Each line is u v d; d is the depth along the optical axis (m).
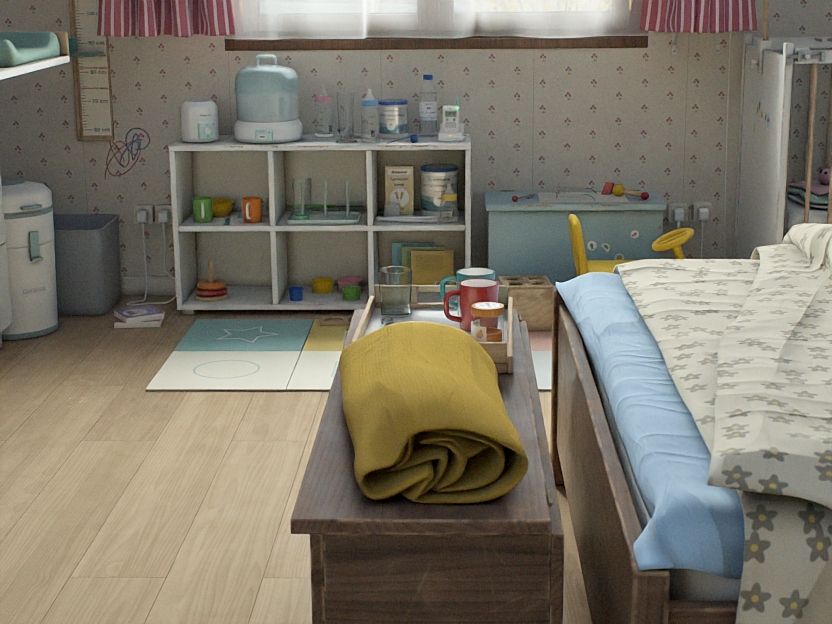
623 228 4.695
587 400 2.418
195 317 4.765
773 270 2.787
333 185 4.965
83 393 3.932
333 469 2.042
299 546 2.889
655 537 1.715
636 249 4.711
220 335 4.501
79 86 4.911
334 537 1.875
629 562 1.707
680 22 4.544
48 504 3.126
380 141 4.715
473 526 1.855
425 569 1.883
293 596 2.662
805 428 1.835
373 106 4.912
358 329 2.688
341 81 4.894
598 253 4.718
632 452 2.043
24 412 3.770
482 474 1.942
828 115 4.841
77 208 5.030
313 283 4.935
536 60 4.857
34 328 4.514
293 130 4.697
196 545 2.899
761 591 1.671
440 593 1.890
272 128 4.655
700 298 2.708
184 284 4.824
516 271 4.741
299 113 4.925
